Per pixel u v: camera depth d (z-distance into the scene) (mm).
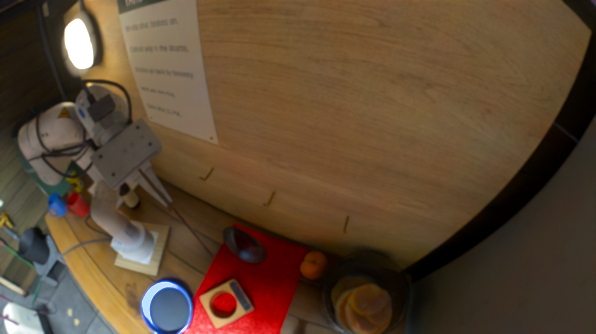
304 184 456
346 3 208
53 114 199
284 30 258
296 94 320
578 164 131
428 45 201
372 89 269
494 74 179
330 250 637
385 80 254
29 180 768
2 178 479
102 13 329
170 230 650
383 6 194
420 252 478
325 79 286
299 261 619
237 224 704
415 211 386
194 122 459
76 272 412
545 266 149
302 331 450
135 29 333
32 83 671
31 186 789
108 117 237
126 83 477
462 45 181
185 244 621
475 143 247
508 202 372
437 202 348
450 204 338
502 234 308
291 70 296
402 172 338
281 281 564
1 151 467
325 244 619
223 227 692
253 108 370
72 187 688
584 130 156
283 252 640
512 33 135
